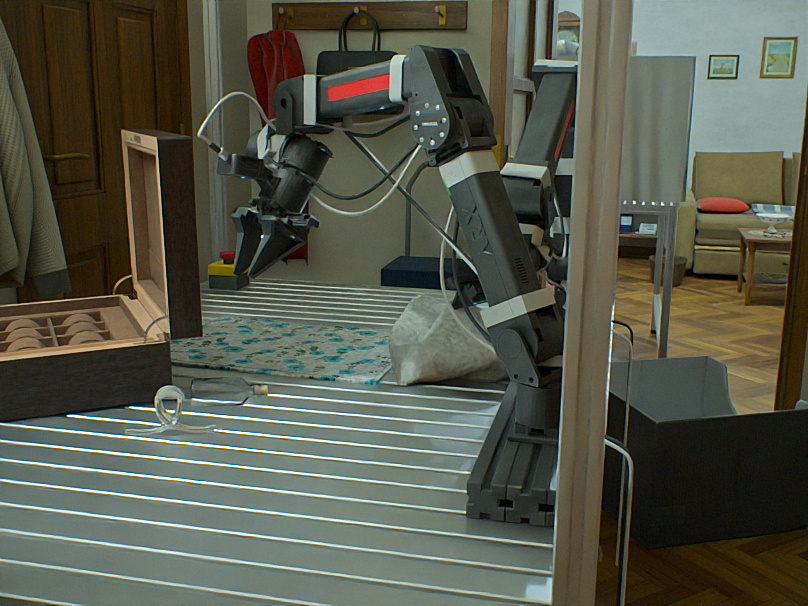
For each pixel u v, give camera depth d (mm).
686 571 2288
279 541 847
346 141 3102
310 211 3186
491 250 990
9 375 1129
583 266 575
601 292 576
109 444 1071
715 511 2427
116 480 970
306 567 794
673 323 4933
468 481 885
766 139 6801
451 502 928
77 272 2237
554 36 2802
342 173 3129
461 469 1013
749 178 6609
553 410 982
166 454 1043
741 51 6713
